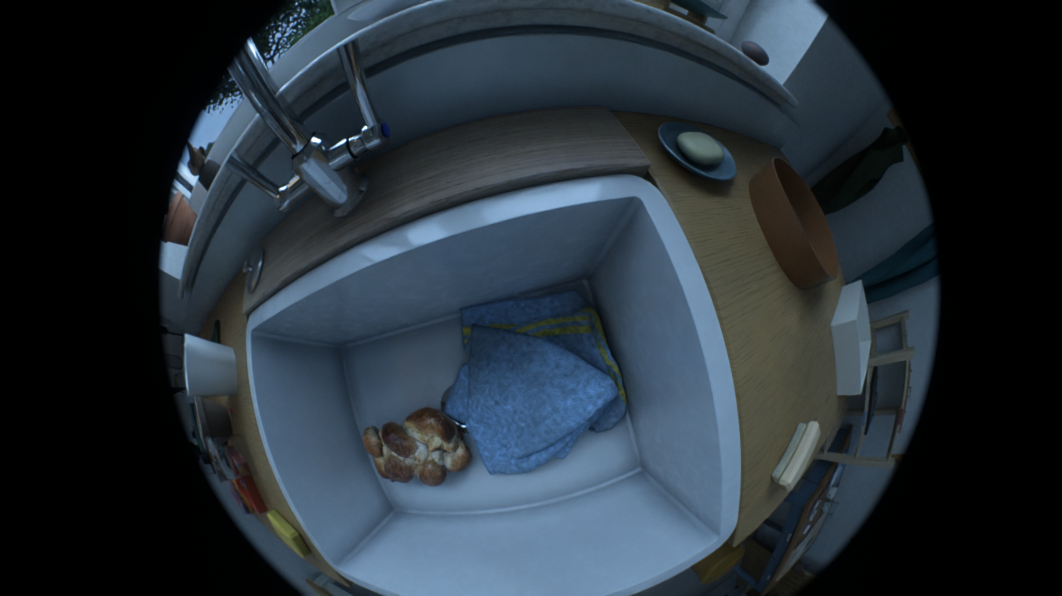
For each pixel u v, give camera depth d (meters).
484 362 0.328
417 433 0.268
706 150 0.172
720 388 0.138
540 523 0.229
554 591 0.087
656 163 0.193
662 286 0.185
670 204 0.181
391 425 0.263
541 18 0.098
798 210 0.203
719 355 0.145
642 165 0.179
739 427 0.131
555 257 0.265
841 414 0.282
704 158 0.175
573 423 0.259
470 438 0.314
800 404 0.132
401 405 0.317
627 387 0.323
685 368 0.172
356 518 0.141
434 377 0.337
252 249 0.129
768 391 0.137
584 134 0.183
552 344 0.330
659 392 0.225
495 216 0.163
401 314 0.282
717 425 0.130
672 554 0.100
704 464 0.143
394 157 0.167
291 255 0.133
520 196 0.169
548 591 0.088
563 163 0.170
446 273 0.214
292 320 0.156
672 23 0.085
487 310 0.367
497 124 0.182
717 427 0.130
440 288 0.245
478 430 0.301
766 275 0.170
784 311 0.161
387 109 0.128
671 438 0.206
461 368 0.336
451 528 0.216
